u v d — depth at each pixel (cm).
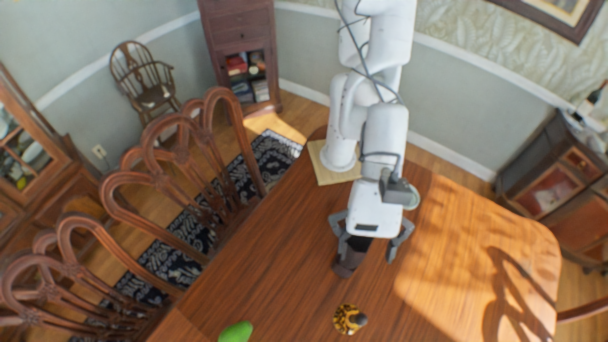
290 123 203.1
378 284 52.0
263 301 49.6
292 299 50.1
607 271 91.0
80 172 95.5
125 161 50.0
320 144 79.9
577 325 79.5
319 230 61.8
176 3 139.8
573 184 85.8
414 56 140.4
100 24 101.9
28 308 29.7
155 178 57.7
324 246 58.8
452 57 124.7
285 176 73.3
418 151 183.7
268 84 183.6
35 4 63.6
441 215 63.9
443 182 71.8
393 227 38.3
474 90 128.8
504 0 81.9
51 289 35.4
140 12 120.7
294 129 198.2
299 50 193.6
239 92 195.9
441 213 64.3
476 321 43.3
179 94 184.9
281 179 72.6
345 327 41.7
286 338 44.2
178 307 47.0
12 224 64.7
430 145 179.2
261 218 63.9
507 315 42.7
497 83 115.6
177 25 150.2
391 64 37.2
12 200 64.7
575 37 66.6
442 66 132.8
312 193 69.4
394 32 34.5
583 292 92.5
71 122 111.2
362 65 38.1
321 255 57.3
